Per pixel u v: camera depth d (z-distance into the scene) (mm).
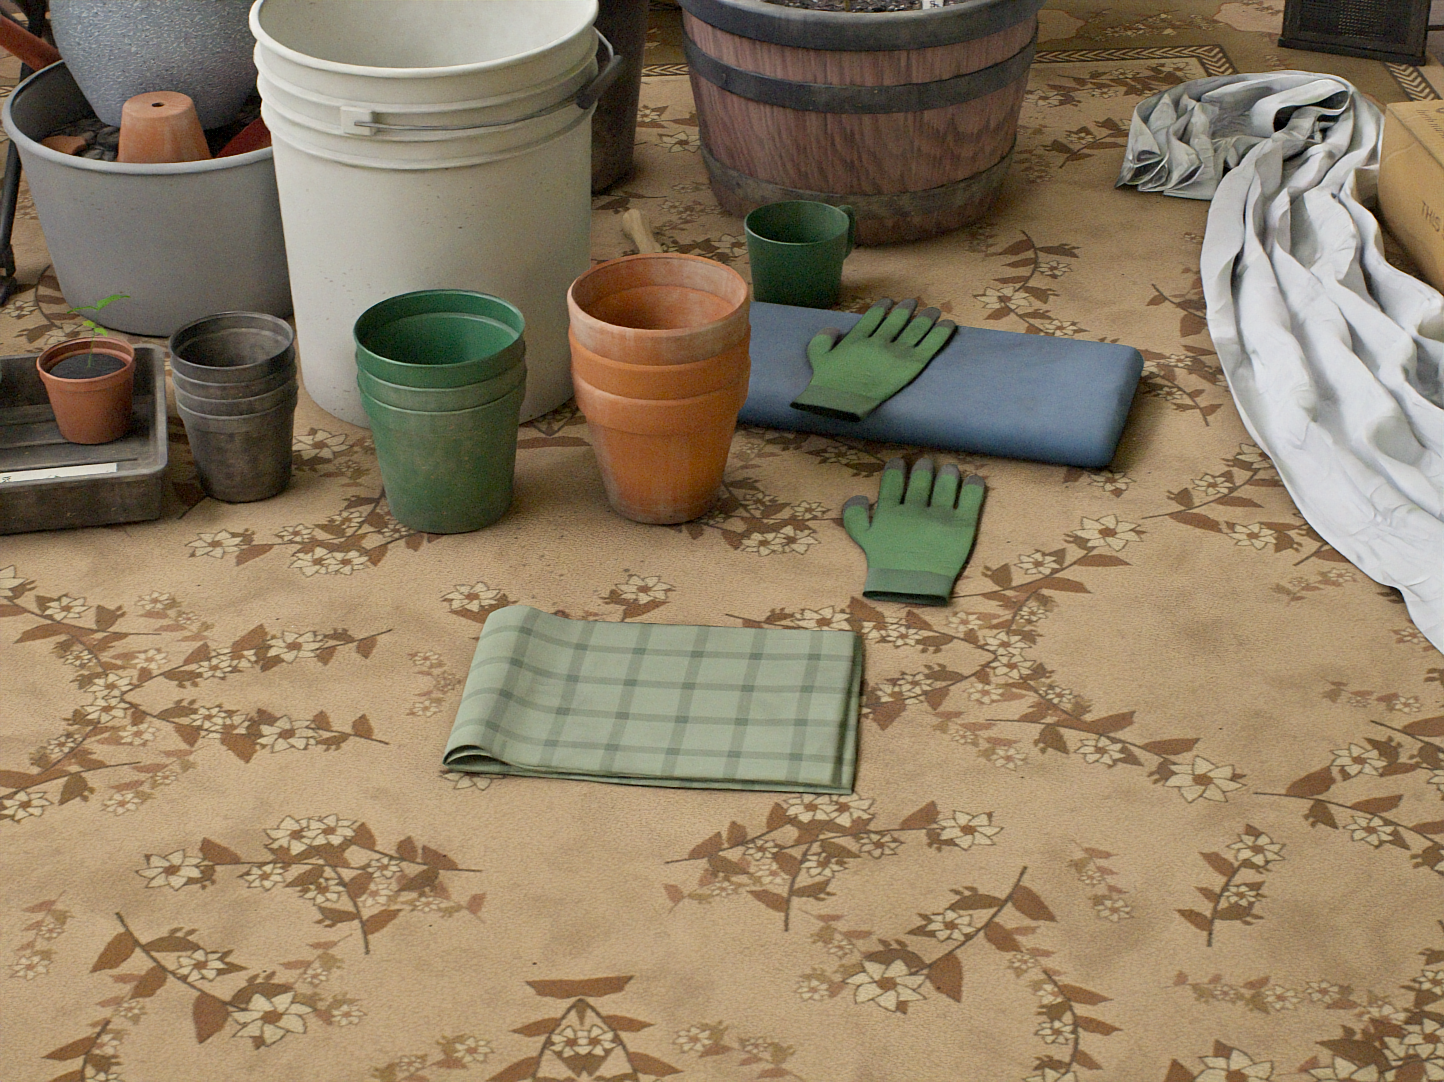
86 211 2646
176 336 2429
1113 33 3381
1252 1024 1873
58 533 2415
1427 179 2787
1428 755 2132
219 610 2310
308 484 2485
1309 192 2891
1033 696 2200
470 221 2443
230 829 2060
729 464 2509
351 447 2540
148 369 2594
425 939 1954
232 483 2442
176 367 2401
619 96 2944
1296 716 2175
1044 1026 1874
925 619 2294
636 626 2278
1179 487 2470
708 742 2137
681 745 2133
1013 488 2472
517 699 2173
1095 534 2405
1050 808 2078
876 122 2790
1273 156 2958
